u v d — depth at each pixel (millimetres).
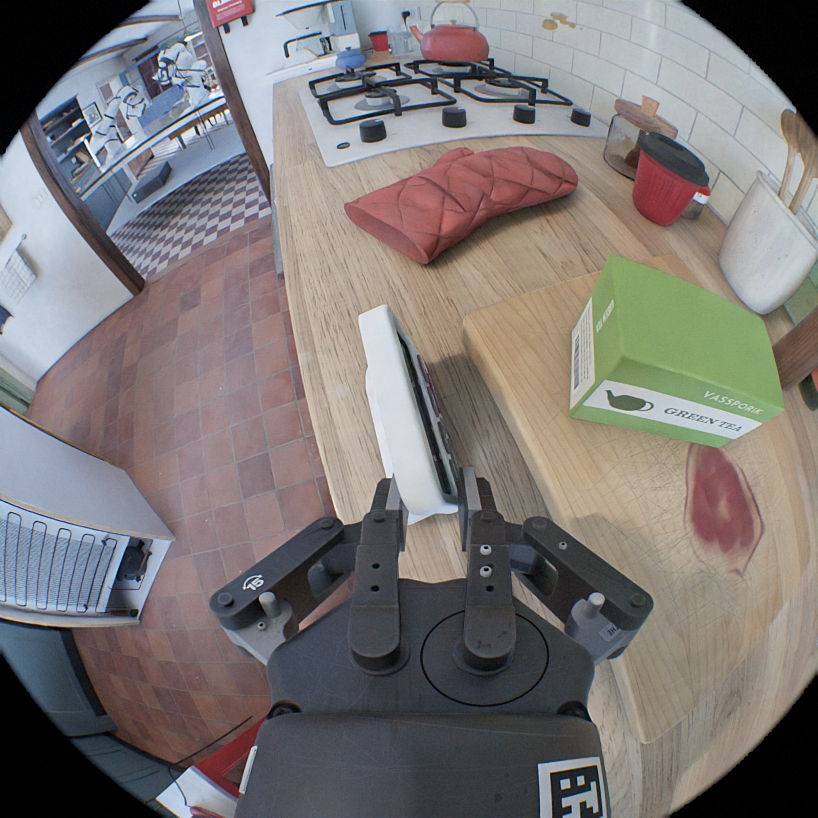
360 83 508
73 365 1508
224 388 1302
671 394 140
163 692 784
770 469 164
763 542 144
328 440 226
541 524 113
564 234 286
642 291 139
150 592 982
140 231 1990
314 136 413
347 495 212
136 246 1896
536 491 204
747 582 135
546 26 326
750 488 162
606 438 190
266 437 1209
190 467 1182
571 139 375
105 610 776
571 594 91
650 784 75
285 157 391
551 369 210
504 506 202
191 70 969
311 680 59
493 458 214
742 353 123
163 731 667
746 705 82
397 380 149
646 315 134
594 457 187
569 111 422
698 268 268
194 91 1151
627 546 165
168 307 1536
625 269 145
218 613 74
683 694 112
